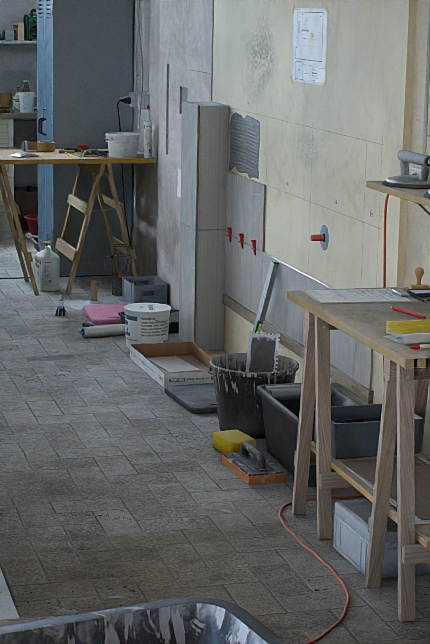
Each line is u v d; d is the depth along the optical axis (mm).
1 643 1954
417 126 5193
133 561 4632
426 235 5154
